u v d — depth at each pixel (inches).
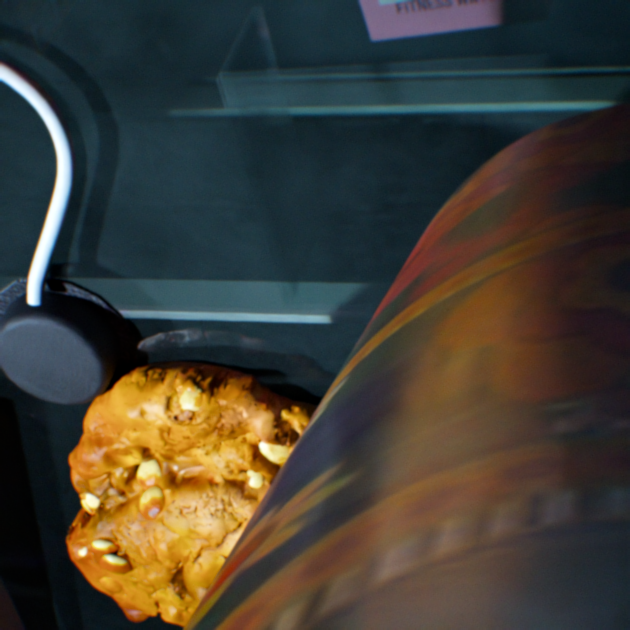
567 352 4.48
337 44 35.75
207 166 64.99
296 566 3.79
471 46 34.87
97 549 18.83
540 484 3.62
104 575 19.21
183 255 68.67
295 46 36.08
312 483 4.45
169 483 18.28
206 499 17.90
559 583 3.13
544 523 3.41
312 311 29.71
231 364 72.43
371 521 3.78
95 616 88.91
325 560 3.70
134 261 69.68
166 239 68.31
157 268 69.60
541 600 3.08
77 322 17.32
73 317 17.34
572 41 34.14
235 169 64.71
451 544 3.44
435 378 4.69
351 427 4.75
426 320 5.49
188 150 64.69
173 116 37.74
